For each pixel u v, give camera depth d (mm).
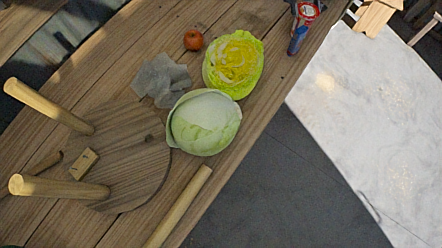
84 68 667
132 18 737
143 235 503
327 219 1302
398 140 1477
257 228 1291
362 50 1750
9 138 584
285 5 757
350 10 1912
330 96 1597
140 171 529
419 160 1421
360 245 1238
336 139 1484
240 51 578
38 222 502
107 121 573
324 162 1429
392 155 1439
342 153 1449
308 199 1348
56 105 416
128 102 592
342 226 1284
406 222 1273
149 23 727
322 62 1700
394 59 1727
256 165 1426
